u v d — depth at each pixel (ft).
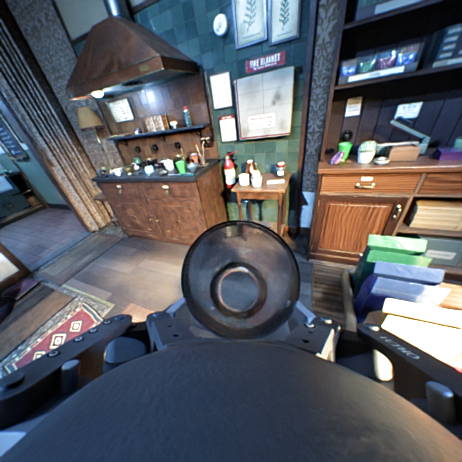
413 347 0.230
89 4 5.417
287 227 7.058
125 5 4.763
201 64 5.169
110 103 6.907
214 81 5.240
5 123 10.383
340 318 1.409
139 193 6.631
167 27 4.992
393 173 3.777
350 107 4.431
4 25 6.153
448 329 0.788
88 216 9.235
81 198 8.930
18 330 5.391
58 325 5.298
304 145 5.330
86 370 0.225
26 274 7.591
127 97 6.541
